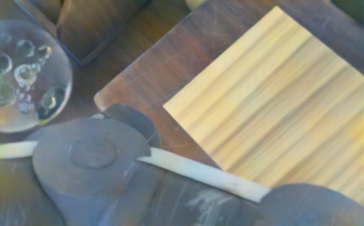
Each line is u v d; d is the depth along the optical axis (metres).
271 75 0.206
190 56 0.219
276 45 0.211
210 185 0.071
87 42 0.309
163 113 0.211
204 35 0.221
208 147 0.200
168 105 0.210
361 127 0.190
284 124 0.197
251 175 0.192
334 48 0.206
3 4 0.362
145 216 0.068
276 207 0.069
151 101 0.214
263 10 0.220
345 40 0.206
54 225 0.069
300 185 0.074
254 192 0.072
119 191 0.068
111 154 0.074
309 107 0.197
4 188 0.067
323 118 0.194
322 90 0.199
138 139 0.079
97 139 0.077
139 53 0.322
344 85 0.198
